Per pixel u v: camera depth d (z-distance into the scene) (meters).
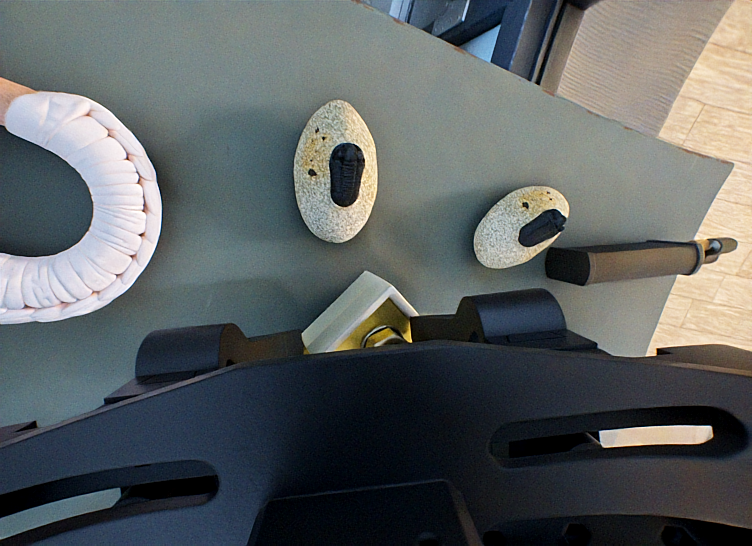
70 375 0.165
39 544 0.057
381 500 0.054
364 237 0.194
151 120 0.154
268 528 0.051
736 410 0.057
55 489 0.072
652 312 0.277
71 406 0.168
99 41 0.145
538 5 0.487
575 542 0.076
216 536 0.058
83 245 0.143
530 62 0.501
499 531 0.075
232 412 0.055
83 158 0.135
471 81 0.194
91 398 0.170
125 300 0.166
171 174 0.161
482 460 0.057
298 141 0.174
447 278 0.215
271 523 0.052
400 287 0.207
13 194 0.147
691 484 0.058
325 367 0.055
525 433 0.072
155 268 0.167
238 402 0.055
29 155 0.146
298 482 0.057
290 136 0.172
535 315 0.096
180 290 0.172
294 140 0.173
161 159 0.158
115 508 0.059
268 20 0.160
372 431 0.056
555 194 0.205
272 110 0.168
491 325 0.095
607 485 0.058
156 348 0.096
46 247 0.153
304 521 0.052
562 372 0.056
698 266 0.232
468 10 0.607
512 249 0.200
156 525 0.057
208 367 0.094
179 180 0.162
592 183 0.233
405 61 0.181
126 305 0.166
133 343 0.170
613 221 0.246
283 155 0.173
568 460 0.058
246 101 0.164
